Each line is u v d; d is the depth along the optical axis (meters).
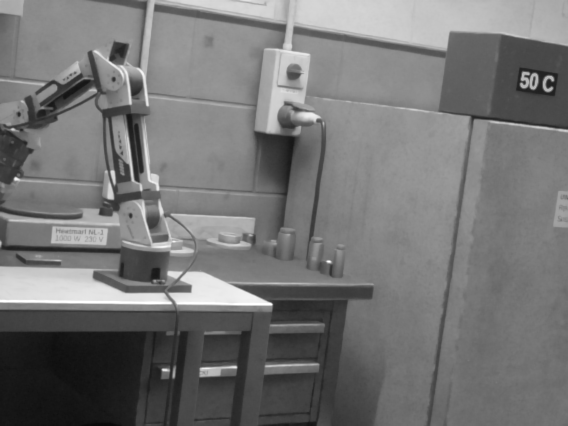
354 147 2.964
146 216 2.076
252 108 3.152
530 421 2.785
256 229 3.226
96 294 1.973
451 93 2.650
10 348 2.874
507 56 2.544
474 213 2.572
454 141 2.634
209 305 2.020
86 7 2.835
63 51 2.821
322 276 2.733
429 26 3.452
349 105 2.991
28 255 2.441
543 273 2.723
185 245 2.967
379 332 2.841
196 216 3.079
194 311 2.008
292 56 3.104
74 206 2.906
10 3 2.604
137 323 1.956
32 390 2.926
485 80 2.555
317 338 2.703
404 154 2.788
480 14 3.557
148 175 2.127
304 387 2.706
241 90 3.123
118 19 2.888
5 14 2.602
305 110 3.048
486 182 2.570
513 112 2.583
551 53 2.619
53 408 2.967
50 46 2.800
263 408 2.649
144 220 2.064
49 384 2.950
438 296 2.658
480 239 2.589
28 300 1.852
